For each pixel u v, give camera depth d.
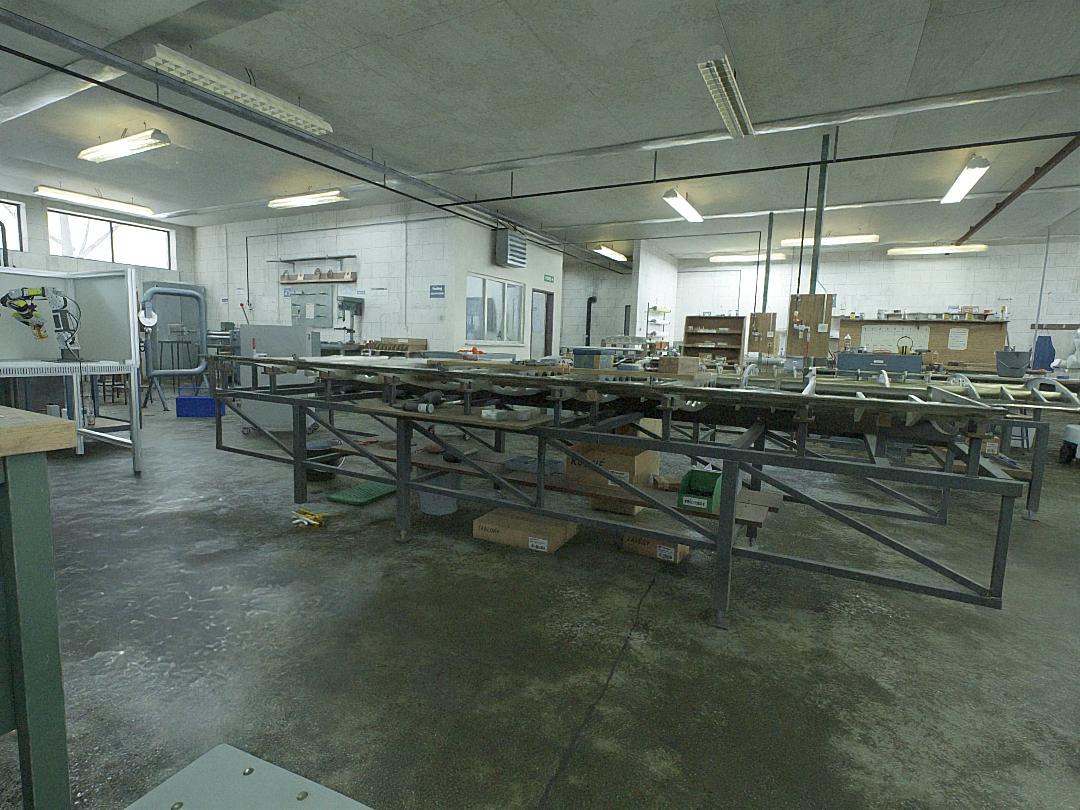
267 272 10.526
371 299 9.280
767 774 1.305
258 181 7.835
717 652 1.819
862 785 1.281
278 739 1.367
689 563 2.556
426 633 1.878
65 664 1.642
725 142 5.778
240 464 4.182
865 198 7.738
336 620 1.945
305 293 10.010
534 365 2.543
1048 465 5.151
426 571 2.376
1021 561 2.714
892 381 4.340
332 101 5.055
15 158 7.150
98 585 2.150
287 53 4.219
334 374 2.914
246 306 10.922
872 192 7.438
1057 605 2.245
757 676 1.693
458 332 8.595
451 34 3.882
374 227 9.112
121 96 5.117
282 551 2.543
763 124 5.273
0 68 4.634
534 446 5.271
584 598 2.172
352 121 5.537
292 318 10.240
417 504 3.319
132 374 3.732
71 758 1.286
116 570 2.288
